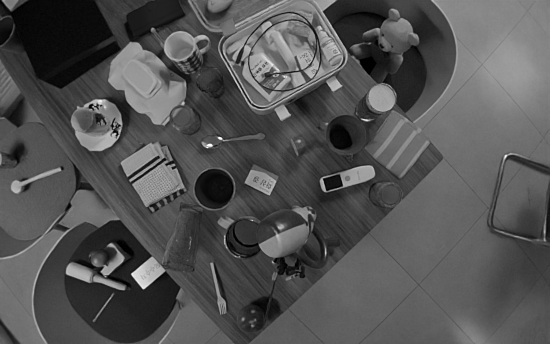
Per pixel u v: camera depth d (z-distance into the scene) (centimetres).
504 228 156.1
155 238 81.1
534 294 154.8
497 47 159.8
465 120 158.0
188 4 83.6
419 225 155.7
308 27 75.6
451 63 98.4
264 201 81.7
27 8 67.5
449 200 156.3
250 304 78.0
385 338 153.4
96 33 71.7
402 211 155.9
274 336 153.1
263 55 75.0
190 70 80.4
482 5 160.7
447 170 156.9
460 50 159.4
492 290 154.8
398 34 85.0
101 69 82.7
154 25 81.3
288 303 80.8
